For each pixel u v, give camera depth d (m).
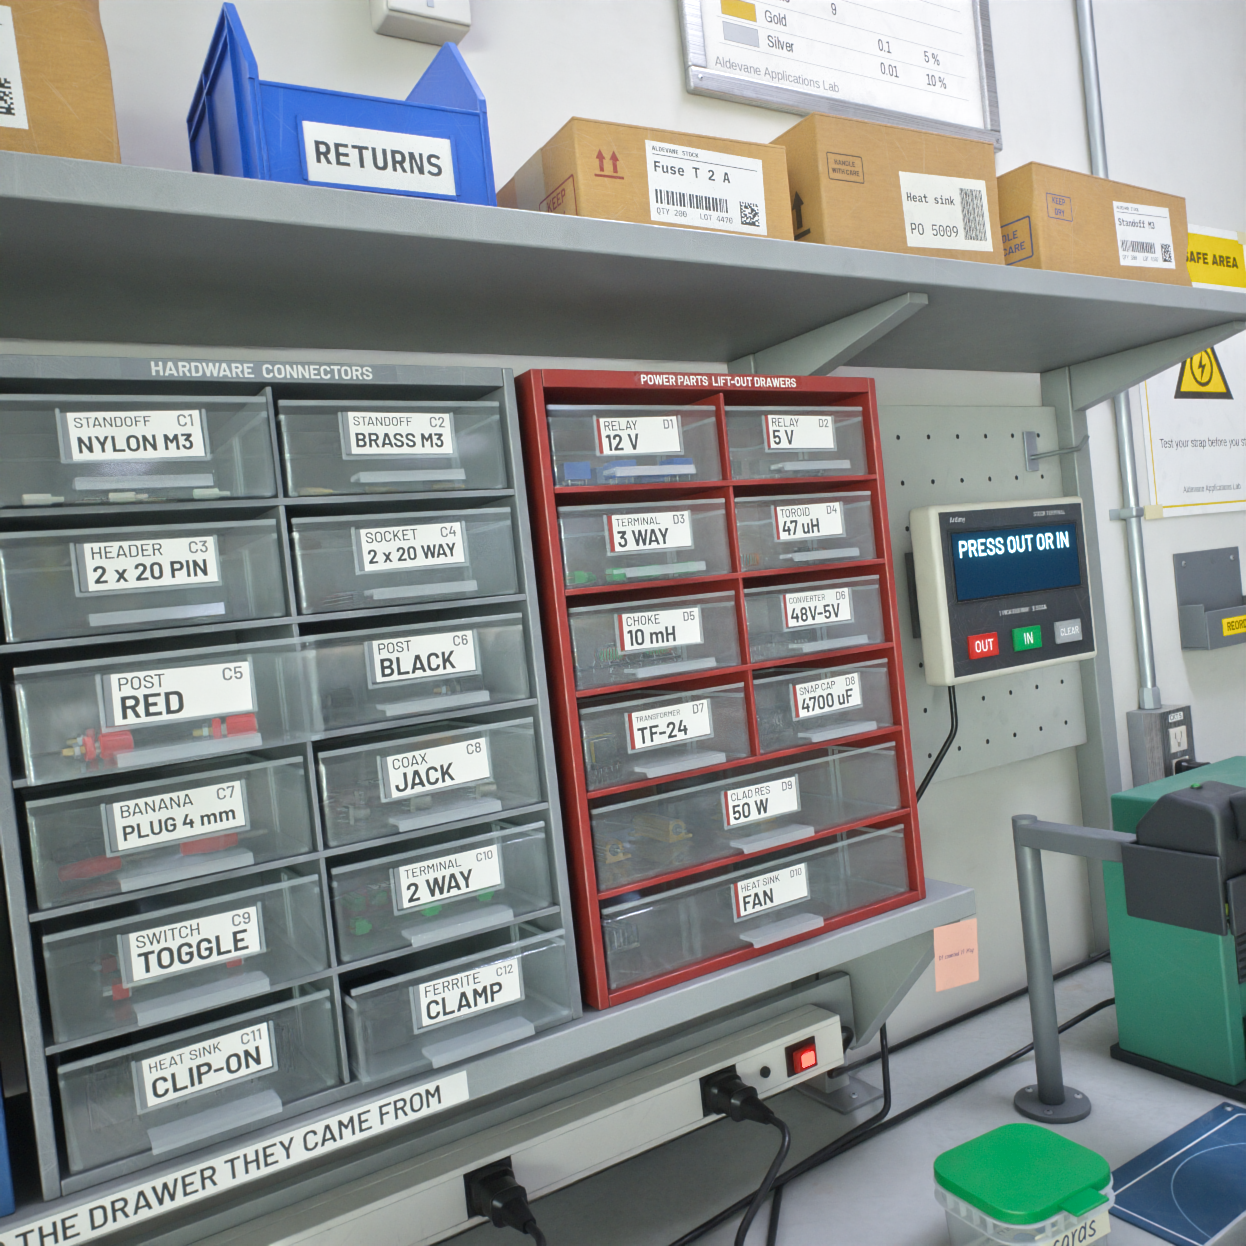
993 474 1.191
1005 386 1.253
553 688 0.697
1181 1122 0.897
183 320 0.704
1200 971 0.937
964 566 1.004
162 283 0.628
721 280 0.743
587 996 0.701
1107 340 1.110
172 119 0.773
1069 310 0.952
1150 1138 0.878
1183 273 1.076
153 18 0.769
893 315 0.846
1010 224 0.961
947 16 1.216
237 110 0.607
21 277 0.593
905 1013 1.131
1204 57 1.507
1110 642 1.343
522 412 0.694
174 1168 0.543
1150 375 1.169
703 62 1.018
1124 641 1.359
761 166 0.789
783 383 0.790
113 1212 0.527
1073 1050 1.047
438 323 0.776
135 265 0.594
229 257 0.597
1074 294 0.907
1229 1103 0.915
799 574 0.928
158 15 0.771
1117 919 1.001
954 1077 1.017
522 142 0.925
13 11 0.528
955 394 1.207
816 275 0.756
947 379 1.201
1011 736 1.191
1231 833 0.764
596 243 0.655
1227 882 0.755
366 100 0.608
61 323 0.683
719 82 1.027
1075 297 0.908
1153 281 1.043
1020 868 0.935
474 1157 0.730
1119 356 1.184
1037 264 0.944
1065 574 1.084
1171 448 1.426
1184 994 0.952
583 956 0.700
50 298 0.633
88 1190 0.529
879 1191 0.844
